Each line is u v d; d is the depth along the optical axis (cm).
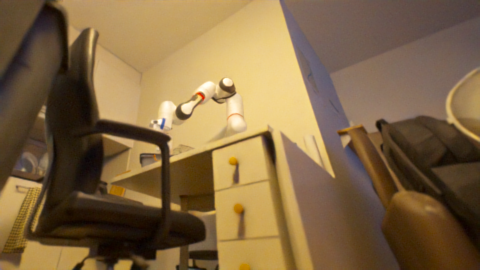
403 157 99.0
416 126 99.4
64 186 78.6
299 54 210.7
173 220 84.2
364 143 132.1
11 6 42.2
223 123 212.5
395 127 102.9
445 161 90.6
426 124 98.6
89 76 88.2
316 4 259.1
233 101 170.4
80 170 76.7
